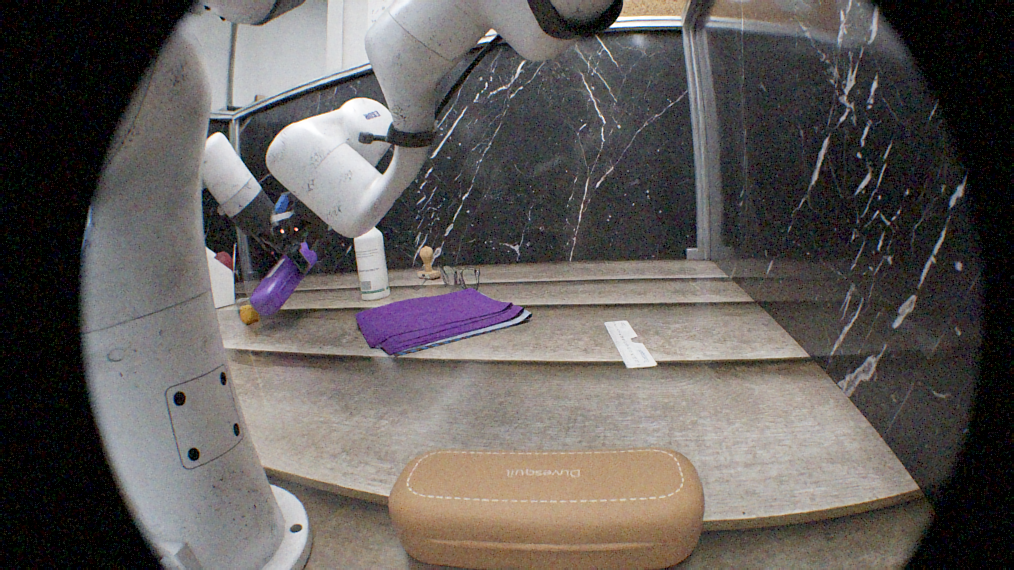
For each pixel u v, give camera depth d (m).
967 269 0.152
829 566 0.158
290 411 0.381
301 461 0.297
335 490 0.264
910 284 0.220
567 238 1.113
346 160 0.380
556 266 1.058
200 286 0.163
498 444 0.321
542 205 1.103
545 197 1.096
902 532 0.156
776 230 0.522
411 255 1.214
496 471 0.217
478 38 0.322
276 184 1.251
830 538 0.176
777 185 0.500
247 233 0.618
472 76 1.046
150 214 0.130
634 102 0.987
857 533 0.172
